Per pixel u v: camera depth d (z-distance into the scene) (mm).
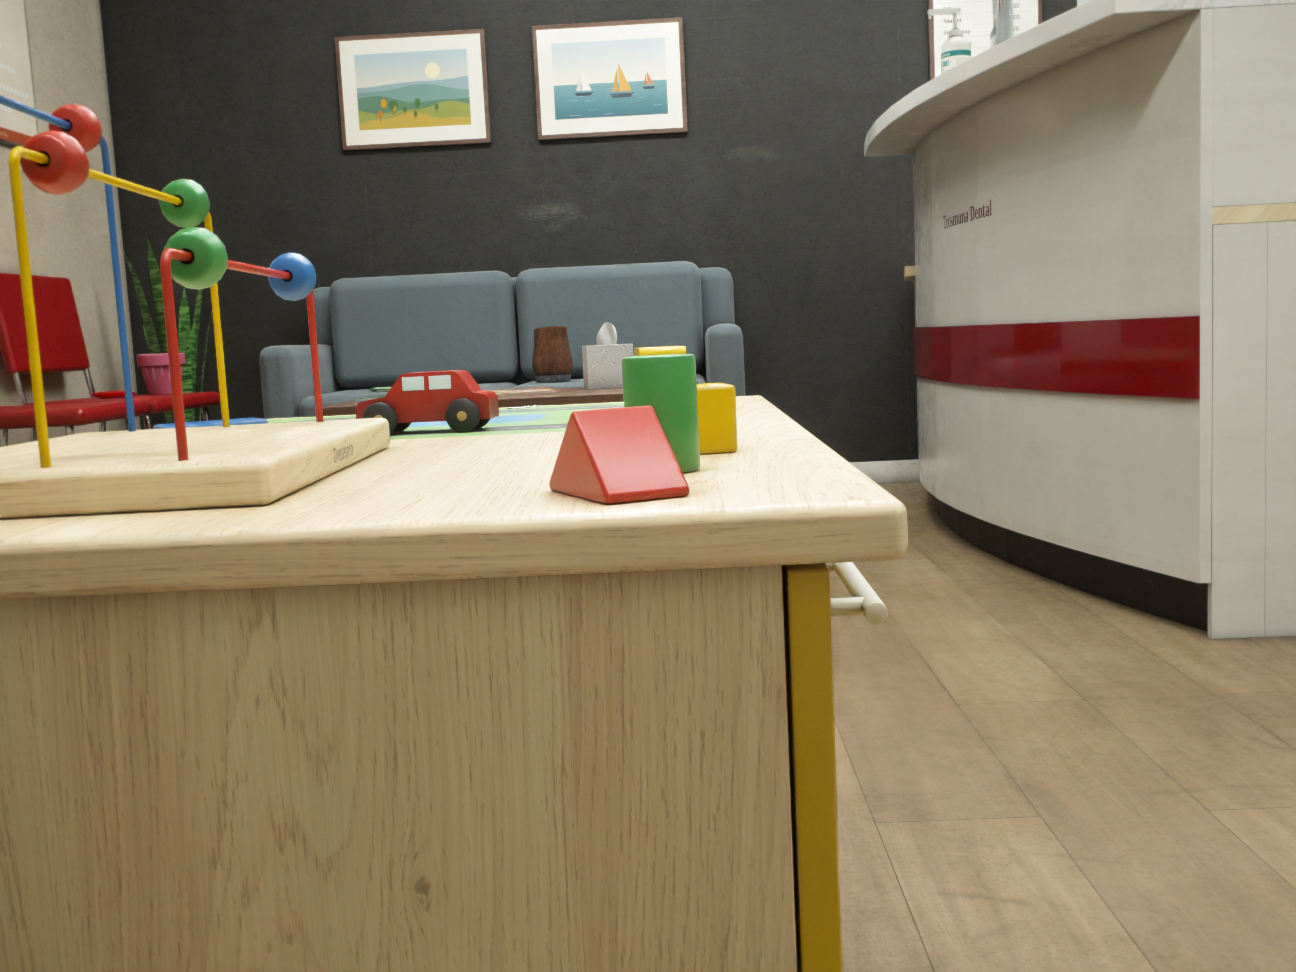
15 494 581
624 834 542
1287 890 1237
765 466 653
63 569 513
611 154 4494
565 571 510
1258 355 2134
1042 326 2604
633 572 528
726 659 531
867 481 569
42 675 539
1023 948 1149
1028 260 2659
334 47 4473
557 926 547
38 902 552
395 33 4462
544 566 509
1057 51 2346
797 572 528
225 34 4477
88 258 4302
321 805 543
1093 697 1893
